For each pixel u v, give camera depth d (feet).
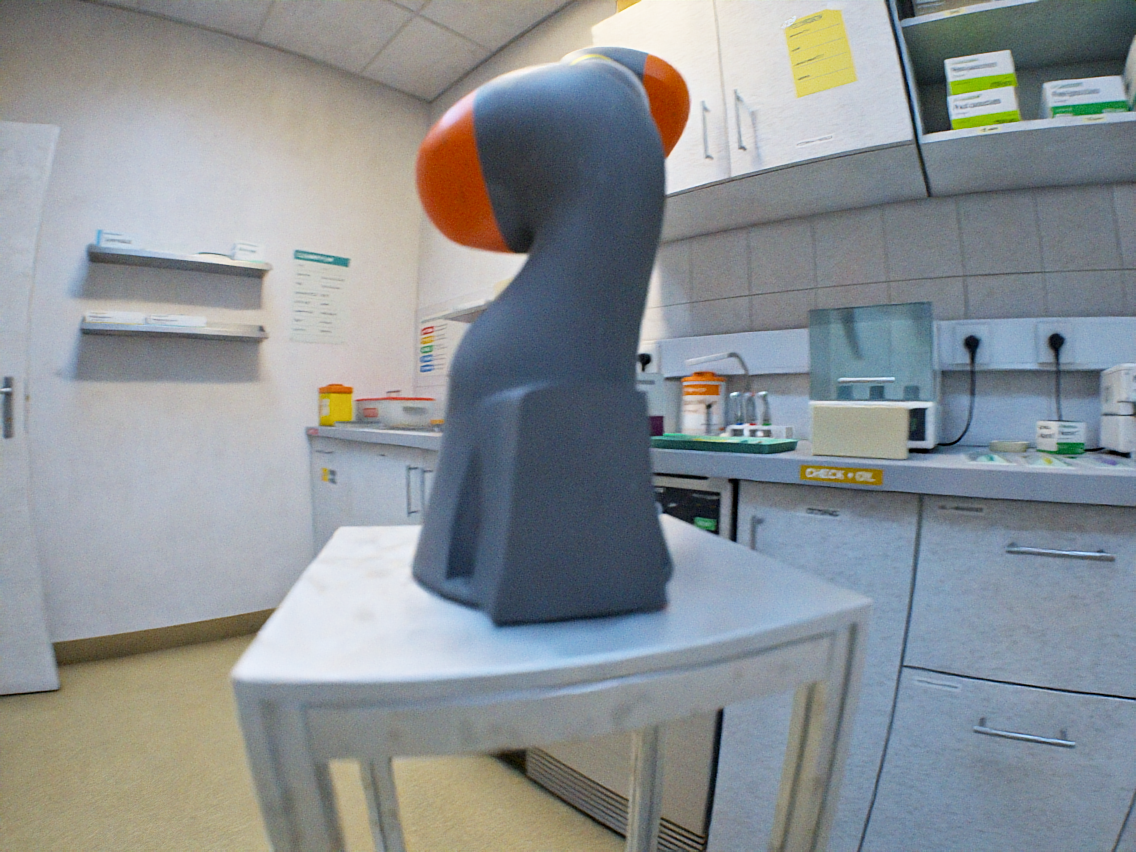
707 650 0.993
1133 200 2.303
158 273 5.554
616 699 0.945
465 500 1.263
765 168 3.422
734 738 2.725
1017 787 1.629
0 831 1.938
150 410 5.589
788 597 1.205
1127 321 2.360
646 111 1.305
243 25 5.631
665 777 3.045
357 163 7.736
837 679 1.111
